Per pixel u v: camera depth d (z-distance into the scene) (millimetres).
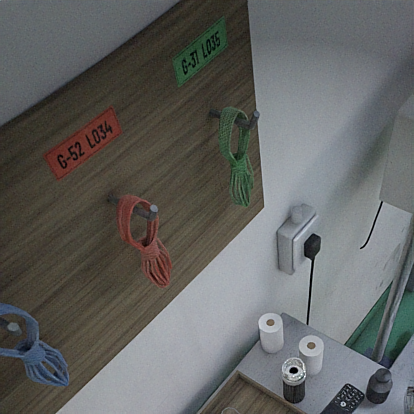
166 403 863
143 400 790
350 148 974
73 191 466
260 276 920
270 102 676
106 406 711
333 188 1002
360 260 1446
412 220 1178
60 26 406
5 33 378
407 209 999
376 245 1511
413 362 1759
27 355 468
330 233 1118
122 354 677
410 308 2041
